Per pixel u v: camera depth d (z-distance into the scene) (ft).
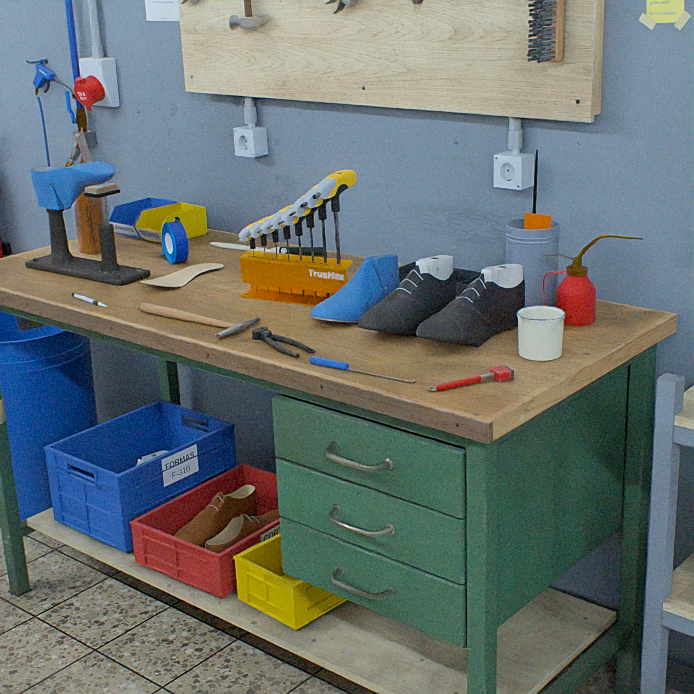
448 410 6.273
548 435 7.129
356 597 7.316
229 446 10.169
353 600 7.342
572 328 7.478
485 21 7.951
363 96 8.823
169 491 9.745
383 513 6.946
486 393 6.483
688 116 7.396
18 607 10.098
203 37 9.760
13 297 8.749
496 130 8.358
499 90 8.031
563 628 8.266
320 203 7.867
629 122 7.670
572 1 7.491
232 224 10.445
